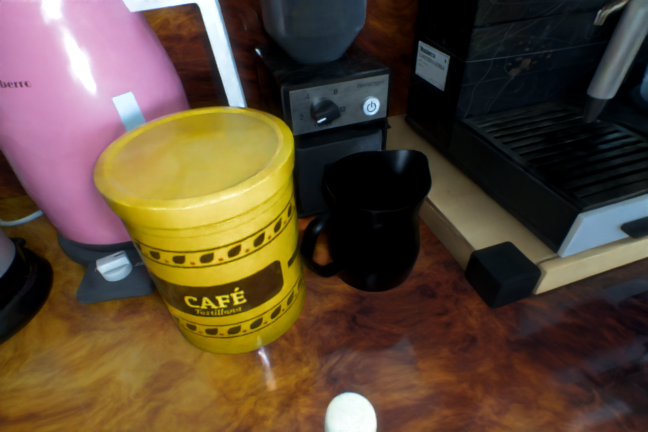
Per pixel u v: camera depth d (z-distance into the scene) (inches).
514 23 13.35
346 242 11.81
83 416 10.14
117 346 11.72
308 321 12.12
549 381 10.28
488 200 14.29
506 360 10.79
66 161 11.07
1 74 9.83
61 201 11.96
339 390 10.37
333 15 11.89
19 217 16.96
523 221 12.83
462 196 14.55
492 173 13.76
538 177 12.03
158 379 10.84
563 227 11.28
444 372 10.61
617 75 8.99
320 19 11.86
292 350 11.36
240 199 7.75
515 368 10.60
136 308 12.81
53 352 11.66
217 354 11.37
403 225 11.09
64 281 13.89
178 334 11.96
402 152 12.59
